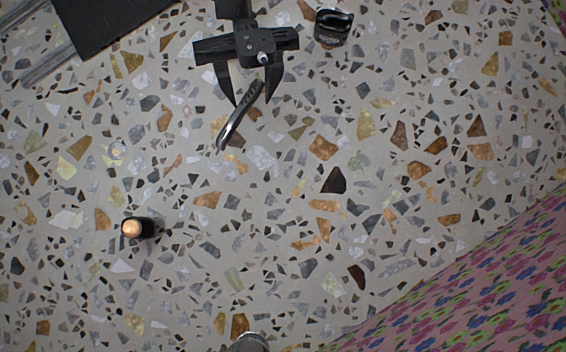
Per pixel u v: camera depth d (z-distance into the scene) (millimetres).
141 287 1067
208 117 1090
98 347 1058
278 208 1079
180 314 1064
